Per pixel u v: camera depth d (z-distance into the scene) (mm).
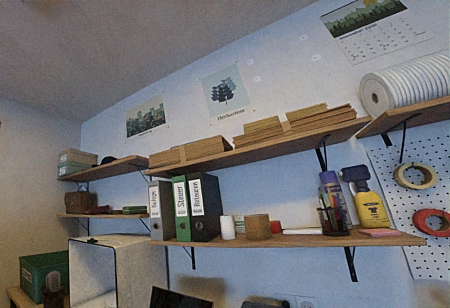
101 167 1303
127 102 1726
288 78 855
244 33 1039
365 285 509
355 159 614
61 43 1083
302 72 810
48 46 1092
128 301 779
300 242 505
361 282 519
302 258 669
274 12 881
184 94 1313
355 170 552
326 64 737
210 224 776
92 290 1088
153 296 779
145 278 905
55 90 1551
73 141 2069
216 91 1142
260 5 850
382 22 593
